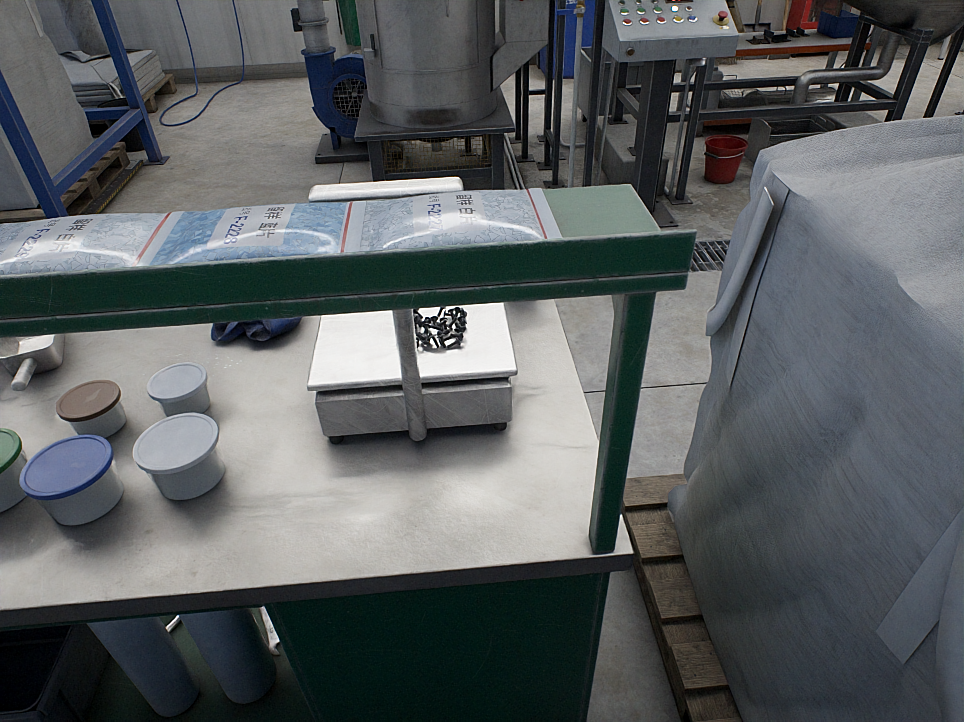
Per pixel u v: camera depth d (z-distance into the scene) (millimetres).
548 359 1156
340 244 597
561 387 1095
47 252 582
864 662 906
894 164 968
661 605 1541
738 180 3821
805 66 5723
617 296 616
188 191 3942
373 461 974
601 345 2588
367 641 951
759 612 1185
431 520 884
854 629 908
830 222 913
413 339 875
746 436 1183
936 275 792
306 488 936
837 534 906
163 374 1060
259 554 849
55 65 3629
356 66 3992
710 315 1327
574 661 1041
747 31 5898
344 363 995
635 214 665
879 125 1005
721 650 1414
